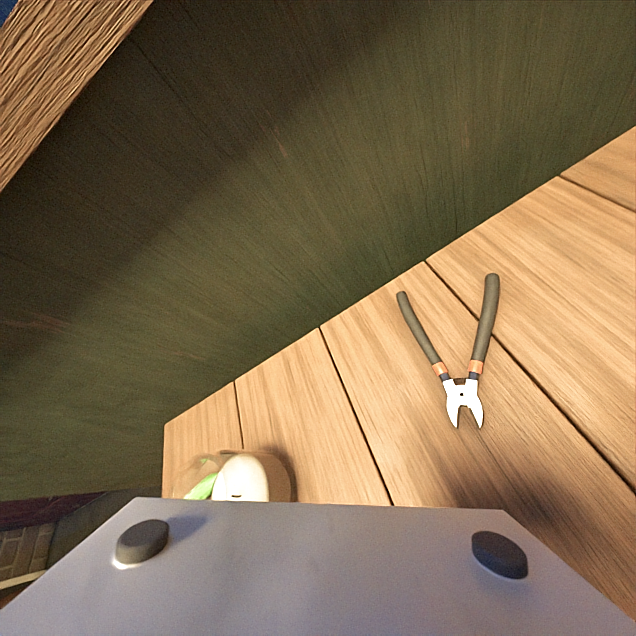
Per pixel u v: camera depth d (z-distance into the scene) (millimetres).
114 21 128
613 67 261
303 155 233
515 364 219
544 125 286
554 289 227
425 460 223
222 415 360
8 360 300
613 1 217
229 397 367
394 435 242
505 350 233
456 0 187
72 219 215
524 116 271
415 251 377
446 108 241
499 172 316
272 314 384
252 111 198
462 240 289
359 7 174
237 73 180
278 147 222
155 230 242
